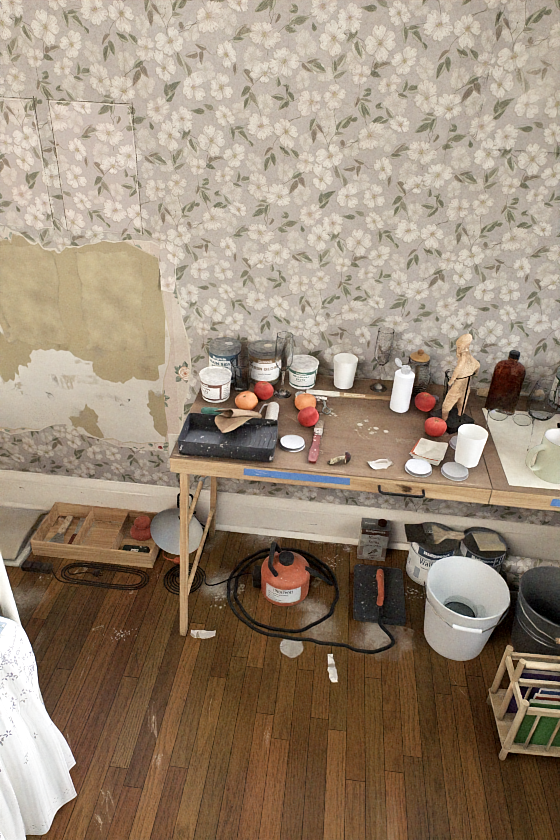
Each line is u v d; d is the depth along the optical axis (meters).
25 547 2.460
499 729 1.841
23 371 2.330
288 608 2.271
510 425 1.913
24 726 1.473
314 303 2.052
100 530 2.574
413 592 2.358
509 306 1.982
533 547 2.481
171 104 1.776
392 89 1.693
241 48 1.682
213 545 2.531
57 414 2.420
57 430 2.463
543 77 1.638
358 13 1.609
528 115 1.689
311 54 1.670
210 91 1.747
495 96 1.674
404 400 1.926
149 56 1.717
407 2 1.585
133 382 2.300
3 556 2.395
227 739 1.847
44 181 1.936
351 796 1.723
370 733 1.879
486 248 1.893
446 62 1.645
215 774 1.760
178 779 1.744
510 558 2.423
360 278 1.988
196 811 1.675
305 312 2.073
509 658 1.829
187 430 1.807
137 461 2.501
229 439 1.772
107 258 2.049
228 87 1.736
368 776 1.771
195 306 2.106
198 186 1.891
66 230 2.014
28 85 1.792
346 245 1.937
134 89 1.766
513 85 1.656
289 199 1.881
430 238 1.896
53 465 2.564
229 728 1.876
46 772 1.580
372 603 2.271
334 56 1.667
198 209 1.929
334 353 2.142
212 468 1.715
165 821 1.652
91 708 1.914
